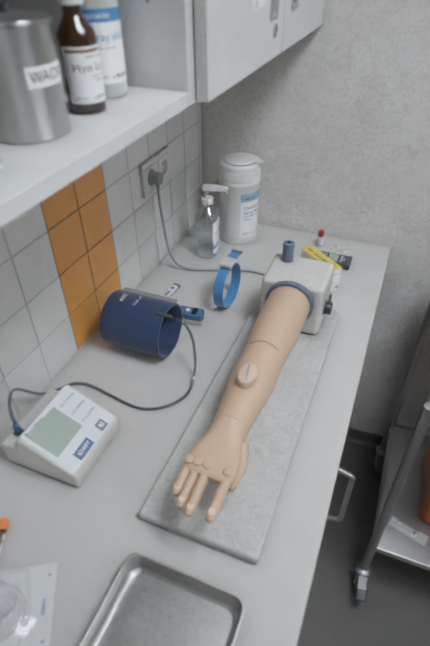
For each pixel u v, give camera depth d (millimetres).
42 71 452
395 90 1193
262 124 1364
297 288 1009
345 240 1464
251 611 671
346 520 1720
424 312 1526
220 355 1073
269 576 707
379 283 1286
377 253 1404
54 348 1002
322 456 866
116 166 1060
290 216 1501
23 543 747
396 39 1131
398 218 1379
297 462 857
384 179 1329
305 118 1311
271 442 866
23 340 906
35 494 812
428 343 1588
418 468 1607
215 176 1516
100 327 1034
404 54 1142
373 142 1283
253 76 1297
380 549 1400
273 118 1343
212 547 740
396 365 1690
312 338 1085
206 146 1467
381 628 1456
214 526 745
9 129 471
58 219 919
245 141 1412
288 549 737
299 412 919
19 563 724
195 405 961
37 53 443
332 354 1073
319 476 835
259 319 952
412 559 1377
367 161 1317
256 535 734
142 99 608
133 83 656
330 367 1041
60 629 656
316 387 996
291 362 1025
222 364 1023
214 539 729
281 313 946
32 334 926
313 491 813
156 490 794
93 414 877
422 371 1663
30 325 914
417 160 1269
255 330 928
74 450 823
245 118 1372
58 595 689
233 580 703
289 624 658
